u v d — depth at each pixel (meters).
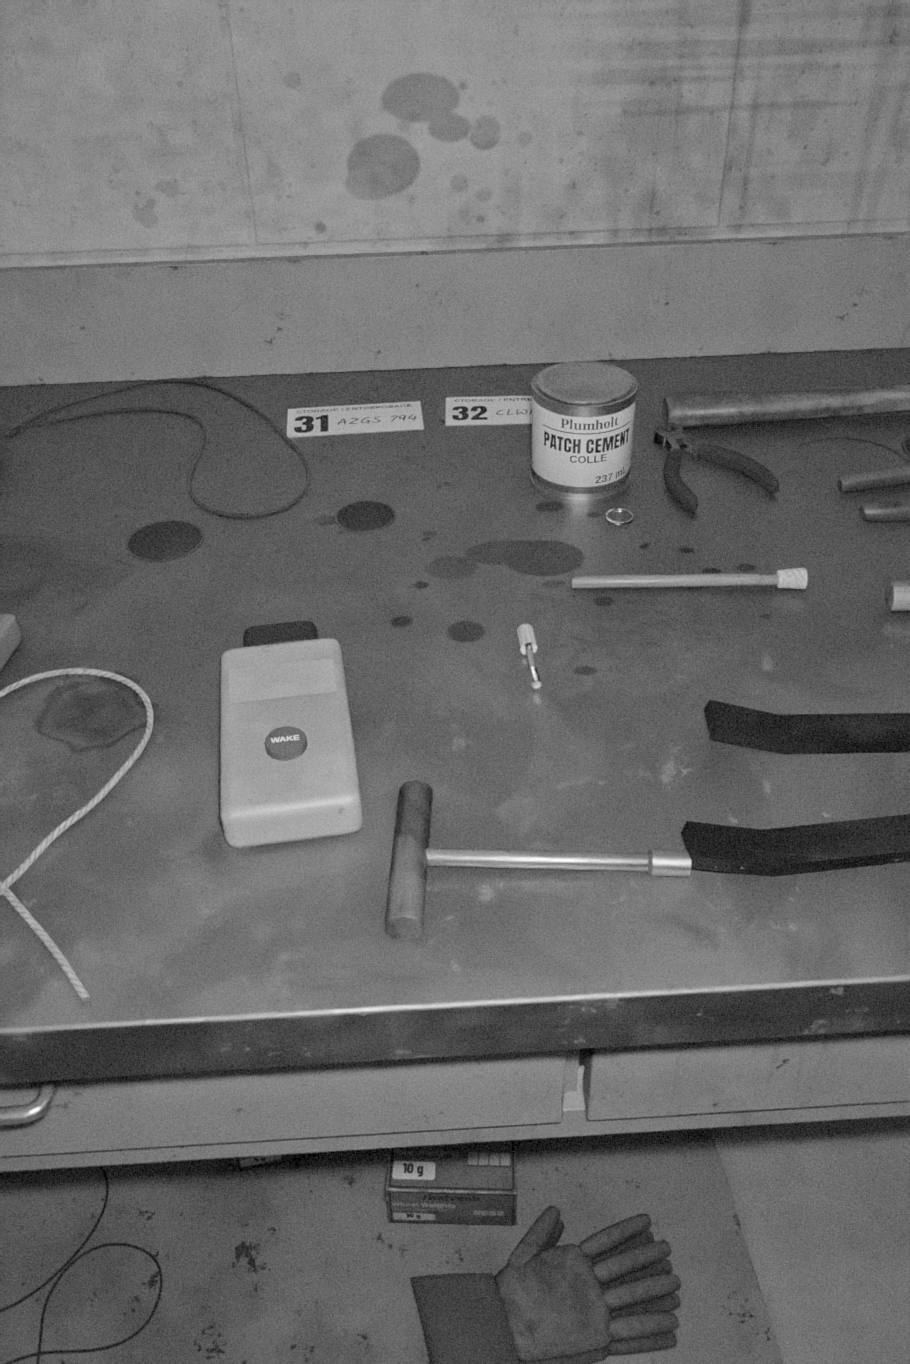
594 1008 0.520
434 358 1.029
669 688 0.681
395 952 0.537
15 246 0.981
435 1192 1.141
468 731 0.655
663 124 0.949
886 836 0.576
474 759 0.637
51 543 0.820
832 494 0.850
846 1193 1.194
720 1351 1.082
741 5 0.898
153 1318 1.115
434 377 1.020
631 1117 0.671
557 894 0.562
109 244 0.984
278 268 0.972
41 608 0.758
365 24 0.893
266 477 0.887
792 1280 1.129
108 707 0.678
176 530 0.824
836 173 0.980
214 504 0.858
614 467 0.836
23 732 0.663
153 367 1.020
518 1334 1.054
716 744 0.642
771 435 0.923
